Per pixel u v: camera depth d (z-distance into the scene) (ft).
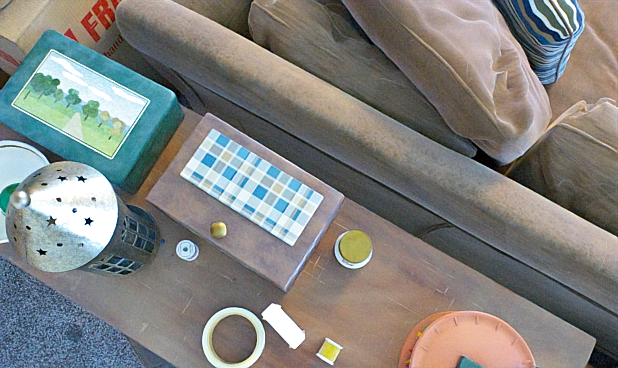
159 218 2.769
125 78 2.654
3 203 2.534
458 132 2.620
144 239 2.671
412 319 2.655
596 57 4.141
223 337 2.626
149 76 4.770
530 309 2.673
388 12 2.659
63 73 2.657
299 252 2.358
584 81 4.105
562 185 2.802
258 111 2.901
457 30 2.643
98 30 3.784
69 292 2.672
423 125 2.905
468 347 2.347
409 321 2.653
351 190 4.349
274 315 2.296
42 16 3.270
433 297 2.683
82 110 2.610
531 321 2.658
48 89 2.635
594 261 2.485
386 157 2.642
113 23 3.891
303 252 2.358
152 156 2.740
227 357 2.603
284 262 2.347
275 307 2.305
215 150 2.452
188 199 2.412
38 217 1.774
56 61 2.673
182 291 2.679
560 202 2.865
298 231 2.363
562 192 2.822
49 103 2.617
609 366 5.003
